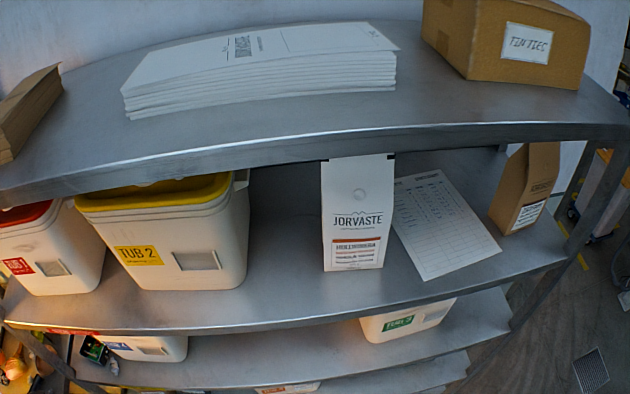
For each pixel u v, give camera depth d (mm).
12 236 472
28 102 407
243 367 912
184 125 388
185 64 405
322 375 897
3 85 591
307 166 935
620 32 733
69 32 578
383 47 421
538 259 689
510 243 728
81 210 468
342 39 443
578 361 1614
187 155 355
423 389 1234
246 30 654
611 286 1973
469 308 1024
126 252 560
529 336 1822
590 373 1530
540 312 1934
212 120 392
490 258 702
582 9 690
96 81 538
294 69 402
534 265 678
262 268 706
